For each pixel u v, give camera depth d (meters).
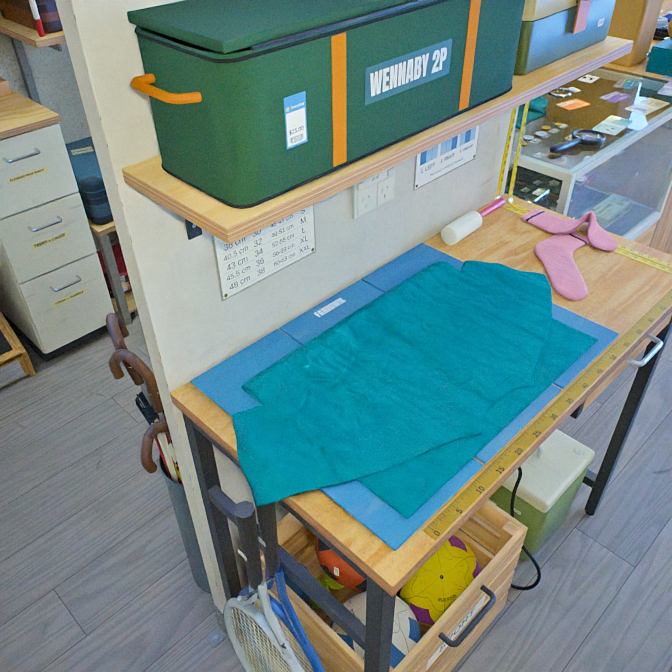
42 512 1.931
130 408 2.259
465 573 1.468
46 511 1.933
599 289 1.299
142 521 1.901
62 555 1.819
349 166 0.833
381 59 0.786
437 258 1.371
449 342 1.142
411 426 0.990
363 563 0.843
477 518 1.521
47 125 2.015
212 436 1.034
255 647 1.381
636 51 2.158
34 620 1.675
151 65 0.726
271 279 1.144
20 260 2.154
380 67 0.791
